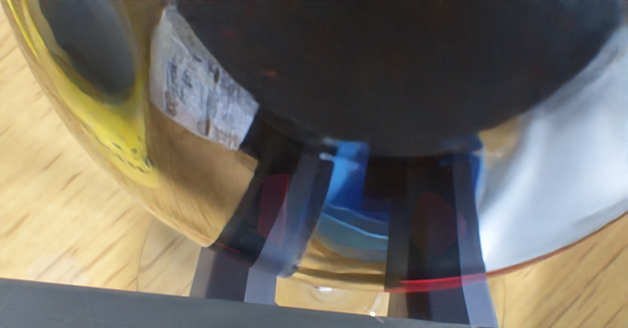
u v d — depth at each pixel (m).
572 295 0.317
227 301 0.136
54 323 0.130
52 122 0.325
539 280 0.318
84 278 0.315
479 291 0.174
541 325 0.315
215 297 0.164
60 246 0.317
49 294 0.134
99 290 0.136
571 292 0.318
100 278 0.315
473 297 0.172
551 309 0.316
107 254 0.317
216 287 0.167
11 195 0.320
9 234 0.317
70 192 0.321
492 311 0.169
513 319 0.316
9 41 0.331
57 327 0.129
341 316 0.136
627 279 0.319
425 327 0.135
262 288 0.168
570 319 0.316
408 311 0.172
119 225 0.319
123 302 0.134
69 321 0.130
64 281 0.315
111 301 0.134
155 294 0.136
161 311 0.133
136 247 0.318
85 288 0.136
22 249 0.317
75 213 0.319
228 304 0.136
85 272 0.316
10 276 0.315
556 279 0.318
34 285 0.135
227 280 0.170
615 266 0.320
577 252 0.320
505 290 0.317
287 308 0.136
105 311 0.132
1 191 0.320
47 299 0.133
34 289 0.135
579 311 0.317
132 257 0.317
